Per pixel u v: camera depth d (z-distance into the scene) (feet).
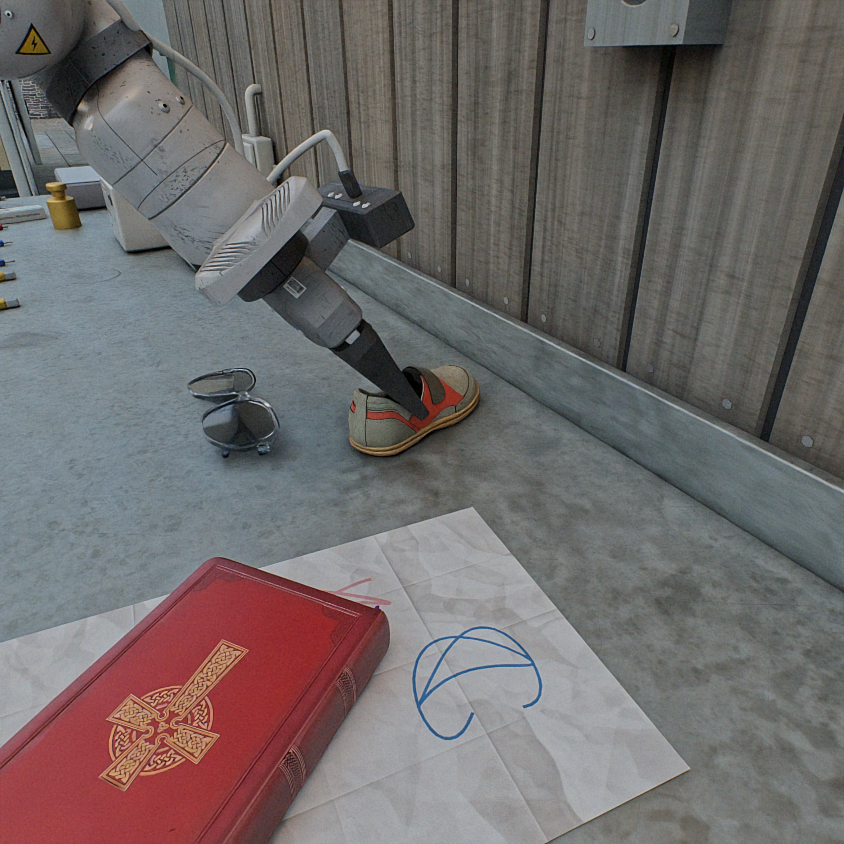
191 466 1.655
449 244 2.251
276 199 1.204
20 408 1.942
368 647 1.036
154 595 1.259
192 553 1.364
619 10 1.272
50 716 0.923
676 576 1.287
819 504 1.246
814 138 1.130
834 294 1.170
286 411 1.904
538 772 0.937
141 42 1.196
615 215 1.566
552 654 1.120
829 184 1.139
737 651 1.125
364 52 2.415
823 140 1.119
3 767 0.858
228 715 0.920
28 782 0.840
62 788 0.832
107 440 1.773
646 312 1.561
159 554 1.363
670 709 1.027
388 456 1.684
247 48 3.502
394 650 1.132
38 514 1.488
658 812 0.889
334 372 2.135
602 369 1.674
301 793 0.915
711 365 1.439
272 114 3.436
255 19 3.288
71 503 1.523
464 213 2.122
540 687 1.062
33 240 3.740
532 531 1.413
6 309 2.713
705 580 1.276
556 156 1.687
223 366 2.187
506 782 0.925
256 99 3.603
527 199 1.831
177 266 3.242
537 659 1.112
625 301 1.612
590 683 1.068
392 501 1.514
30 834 0.784
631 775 0.932
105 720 0.916
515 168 1.841
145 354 2.284
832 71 1.079
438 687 1.065
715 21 1.191
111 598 1.254
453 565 1.318
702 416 1.448
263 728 0.902
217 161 1.251
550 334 1.900
